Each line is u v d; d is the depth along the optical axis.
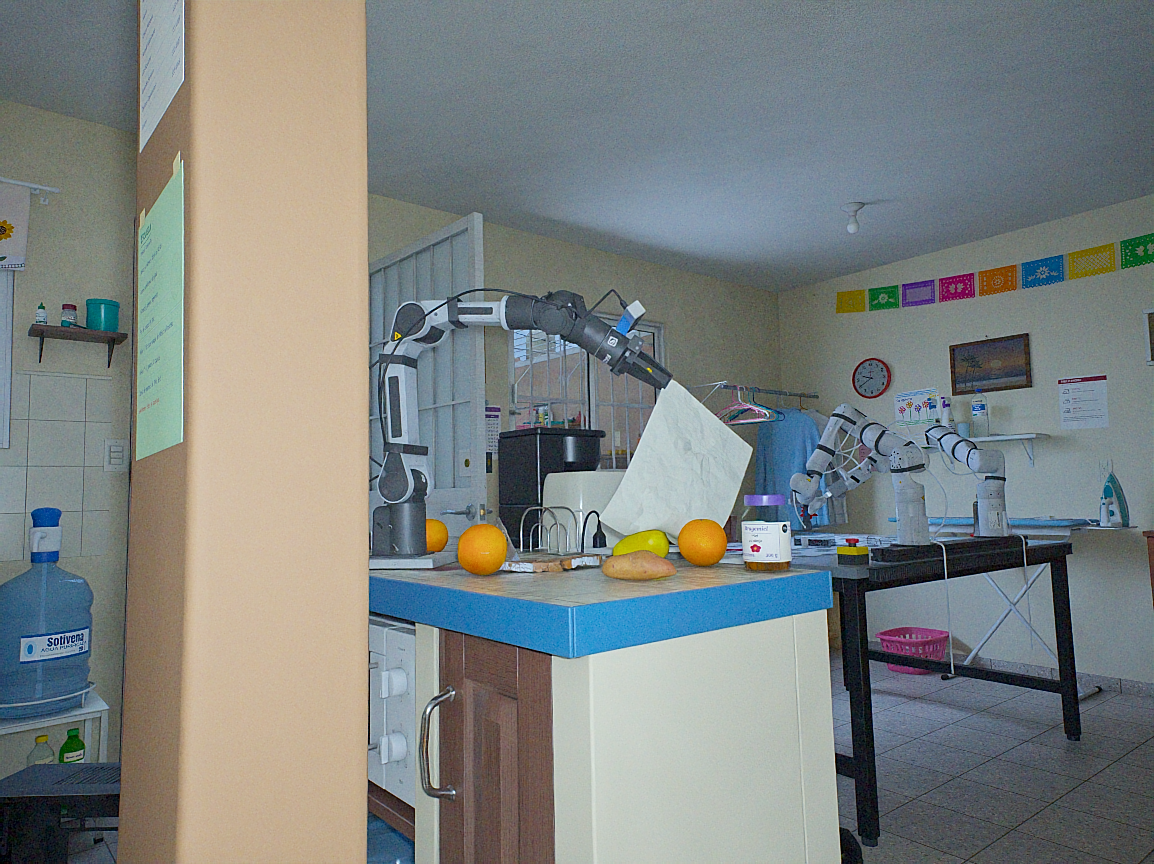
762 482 5.045
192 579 0.484
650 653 0.867
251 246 0.520
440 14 2.275
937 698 3.811
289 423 0.527
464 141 3.074
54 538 2.521
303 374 0.535
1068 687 3.188
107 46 2.421
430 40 2.401
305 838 0.514
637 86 2.692
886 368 4.839
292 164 0.542
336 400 0.549
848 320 5.101
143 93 0.634
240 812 0.490
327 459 0.542
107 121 2.884
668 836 0.863
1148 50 2.589
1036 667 4.175
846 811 2.505
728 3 2.256
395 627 1.227
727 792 0.930
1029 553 2.948
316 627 0.528
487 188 3.542
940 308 4.635
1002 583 4.321
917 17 2.355
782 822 0.991
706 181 3.521
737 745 0.948
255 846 0.495
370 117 2.871
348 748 0.536
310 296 0.543
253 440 0.511
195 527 0.487
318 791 0.522
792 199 3.768
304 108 0.551
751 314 5.328
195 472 0.489
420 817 1.080
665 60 2.537
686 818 0.883
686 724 0.895
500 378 3.953
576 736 0.825
